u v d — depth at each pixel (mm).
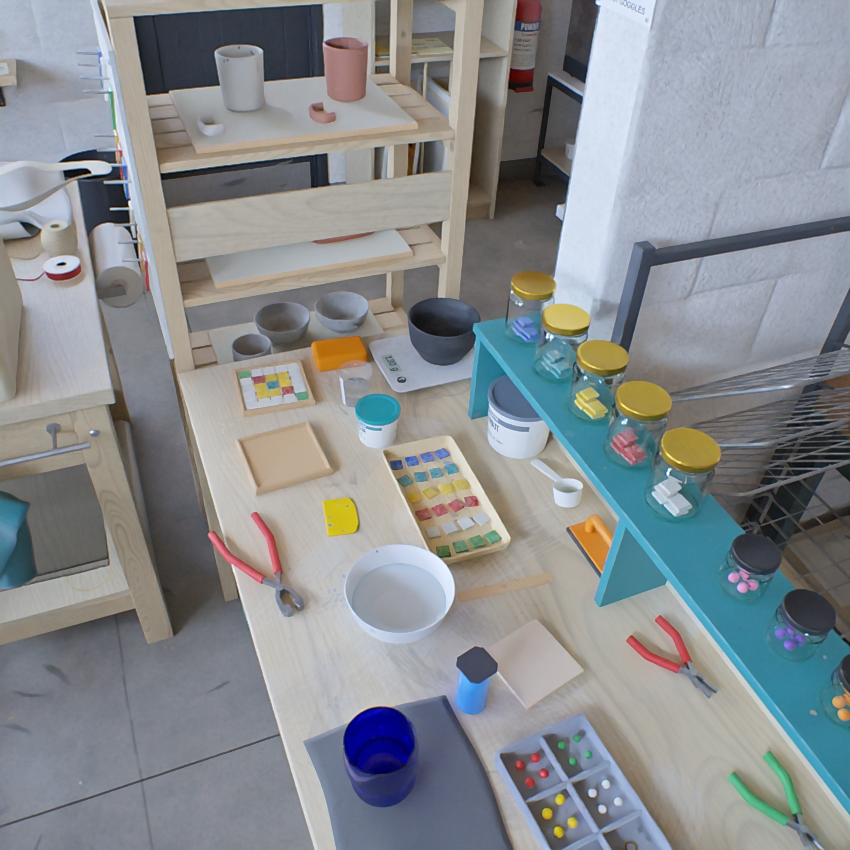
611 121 1094
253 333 1690
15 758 1674
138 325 2923
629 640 1073
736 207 1227
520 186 3993
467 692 959
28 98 2949
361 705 995
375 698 1003
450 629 1087
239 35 3172
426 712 985
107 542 1885
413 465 1322
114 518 1609
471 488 1287
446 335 1570
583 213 1213
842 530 2012
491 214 3680
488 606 1119
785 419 1700
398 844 864
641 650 1061
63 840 1553
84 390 1379
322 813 891
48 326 1522
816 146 1212
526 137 3906
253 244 1411
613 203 1133
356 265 1548
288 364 1508
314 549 1183
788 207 1275
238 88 1379
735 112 1107
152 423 2514
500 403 1307
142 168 1246
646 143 1081
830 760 753
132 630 1933
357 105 1461
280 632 1071
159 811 1607
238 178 3547
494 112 3420
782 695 806
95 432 1454
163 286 1390
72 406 1381
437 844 868
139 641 1911
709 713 1005
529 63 3469
